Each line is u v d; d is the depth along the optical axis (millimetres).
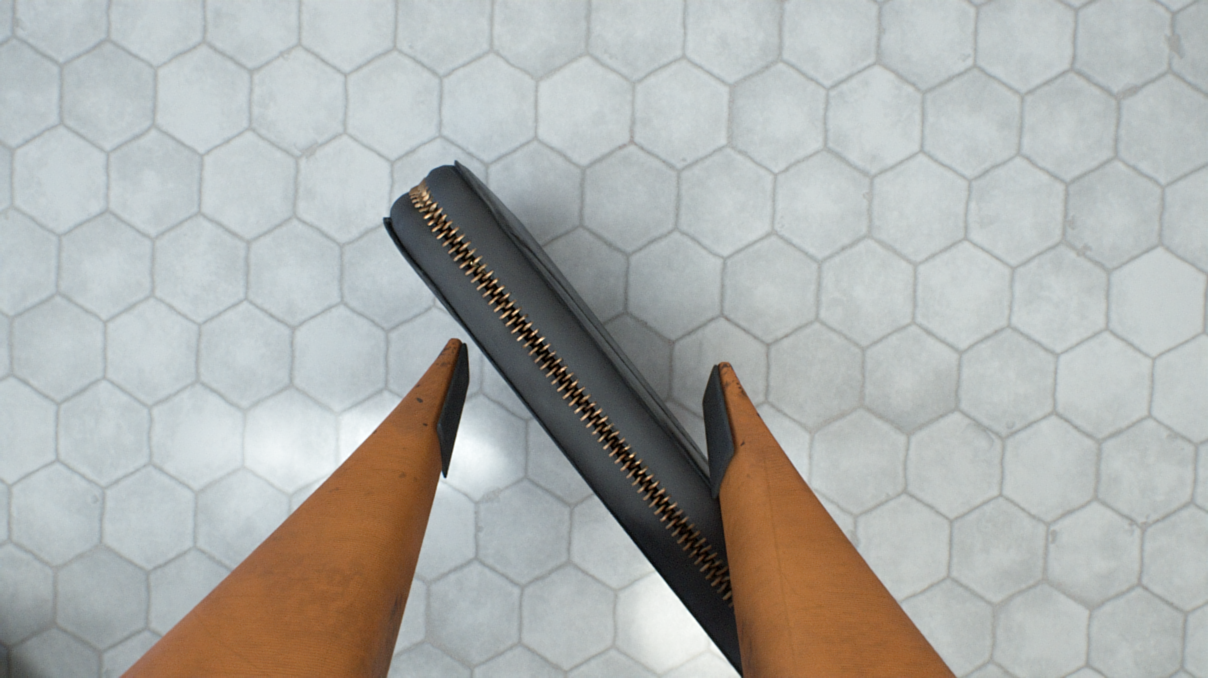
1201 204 230
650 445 140
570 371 140
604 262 233
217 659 86
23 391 237
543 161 232
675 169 232
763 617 105
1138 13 228
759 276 233
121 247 235
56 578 239
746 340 233
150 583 238
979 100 230
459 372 142
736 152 231
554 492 236
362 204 233
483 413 235
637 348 234
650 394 168
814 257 232
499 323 140
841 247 232
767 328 233
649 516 141
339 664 89
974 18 229
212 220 234
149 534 238
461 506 236
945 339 232
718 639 144
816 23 230
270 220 234
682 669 237
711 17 230
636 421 141
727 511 131
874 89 230
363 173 233
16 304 236
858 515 235
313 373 235
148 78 233
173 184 234
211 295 235
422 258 142
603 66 231
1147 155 230
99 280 235
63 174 234
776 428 234
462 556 237
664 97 231
